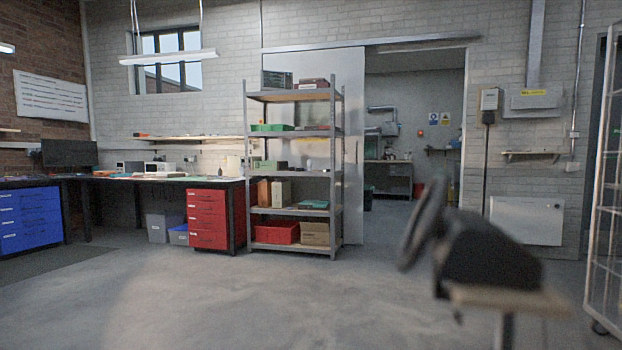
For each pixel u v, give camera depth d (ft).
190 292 6.082
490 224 1.882
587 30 7.548
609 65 4.382
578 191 7.945
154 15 10.494
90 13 11.130
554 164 8.021
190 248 8.966
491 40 8.080
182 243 9.472
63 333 4.661
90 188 11.610
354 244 9.344
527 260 1.690
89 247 9.002
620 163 8.169
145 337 4.570
